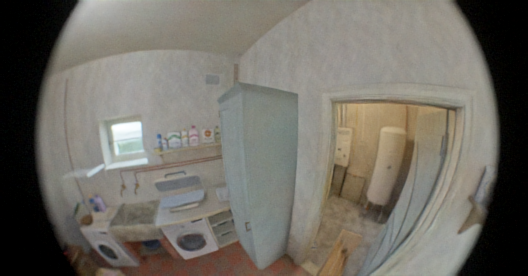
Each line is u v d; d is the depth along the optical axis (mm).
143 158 1127
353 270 674
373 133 1760
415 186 443
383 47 314
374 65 397
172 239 822
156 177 1128
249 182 704
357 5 299
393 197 1346
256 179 729
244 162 671
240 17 776
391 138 1169
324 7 481
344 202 2198
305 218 936
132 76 740
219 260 1048
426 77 167
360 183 2020
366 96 476
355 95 526
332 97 647
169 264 695
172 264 719
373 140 1772
